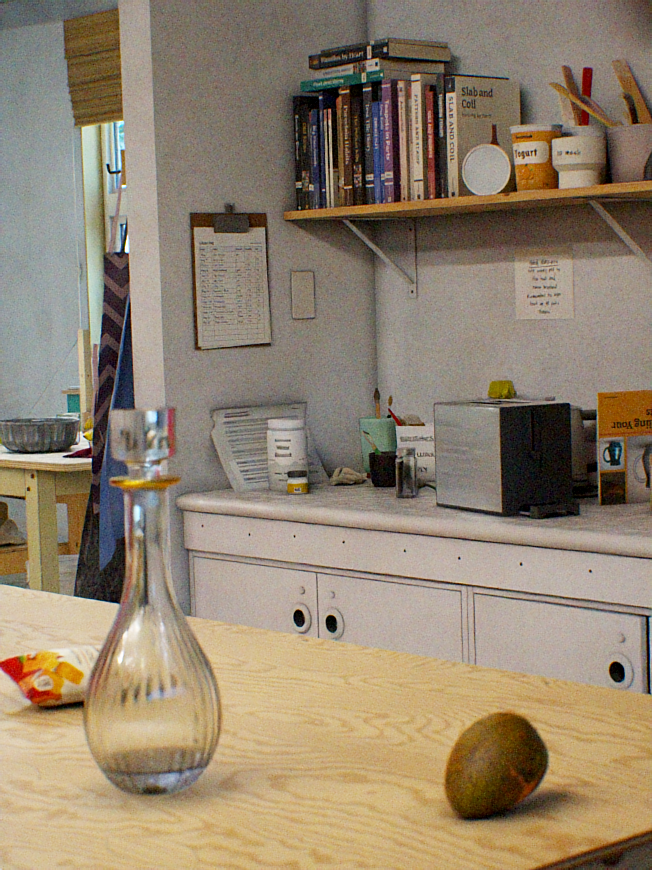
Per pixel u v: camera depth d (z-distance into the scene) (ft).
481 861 4.611
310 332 15.458
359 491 14.395
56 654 6.605
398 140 14.405
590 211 14.114
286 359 15.298
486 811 4.959
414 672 6.937
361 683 6.771
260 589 14.067
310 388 15.479
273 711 6.358
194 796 5.301
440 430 13.108
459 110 13.901
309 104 15.229
